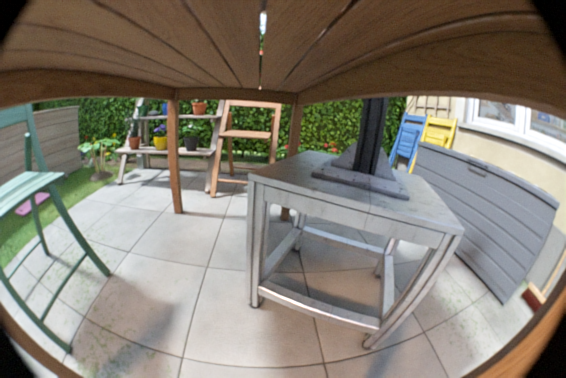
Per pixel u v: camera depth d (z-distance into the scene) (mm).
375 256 692
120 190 1196
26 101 88
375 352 385
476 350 226
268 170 426
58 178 289
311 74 457
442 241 253
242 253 819
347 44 220
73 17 53
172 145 900
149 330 377
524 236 332
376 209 300
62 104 1600
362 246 717
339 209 333
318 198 344
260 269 486
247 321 502
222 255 787
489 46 60
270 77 558
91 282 435
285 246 691
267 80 616
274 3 137
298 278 710
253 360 374
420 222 268
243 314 525
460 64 102
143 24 143
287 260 808
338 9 133
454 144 1329
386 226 301
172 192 992
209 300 554
